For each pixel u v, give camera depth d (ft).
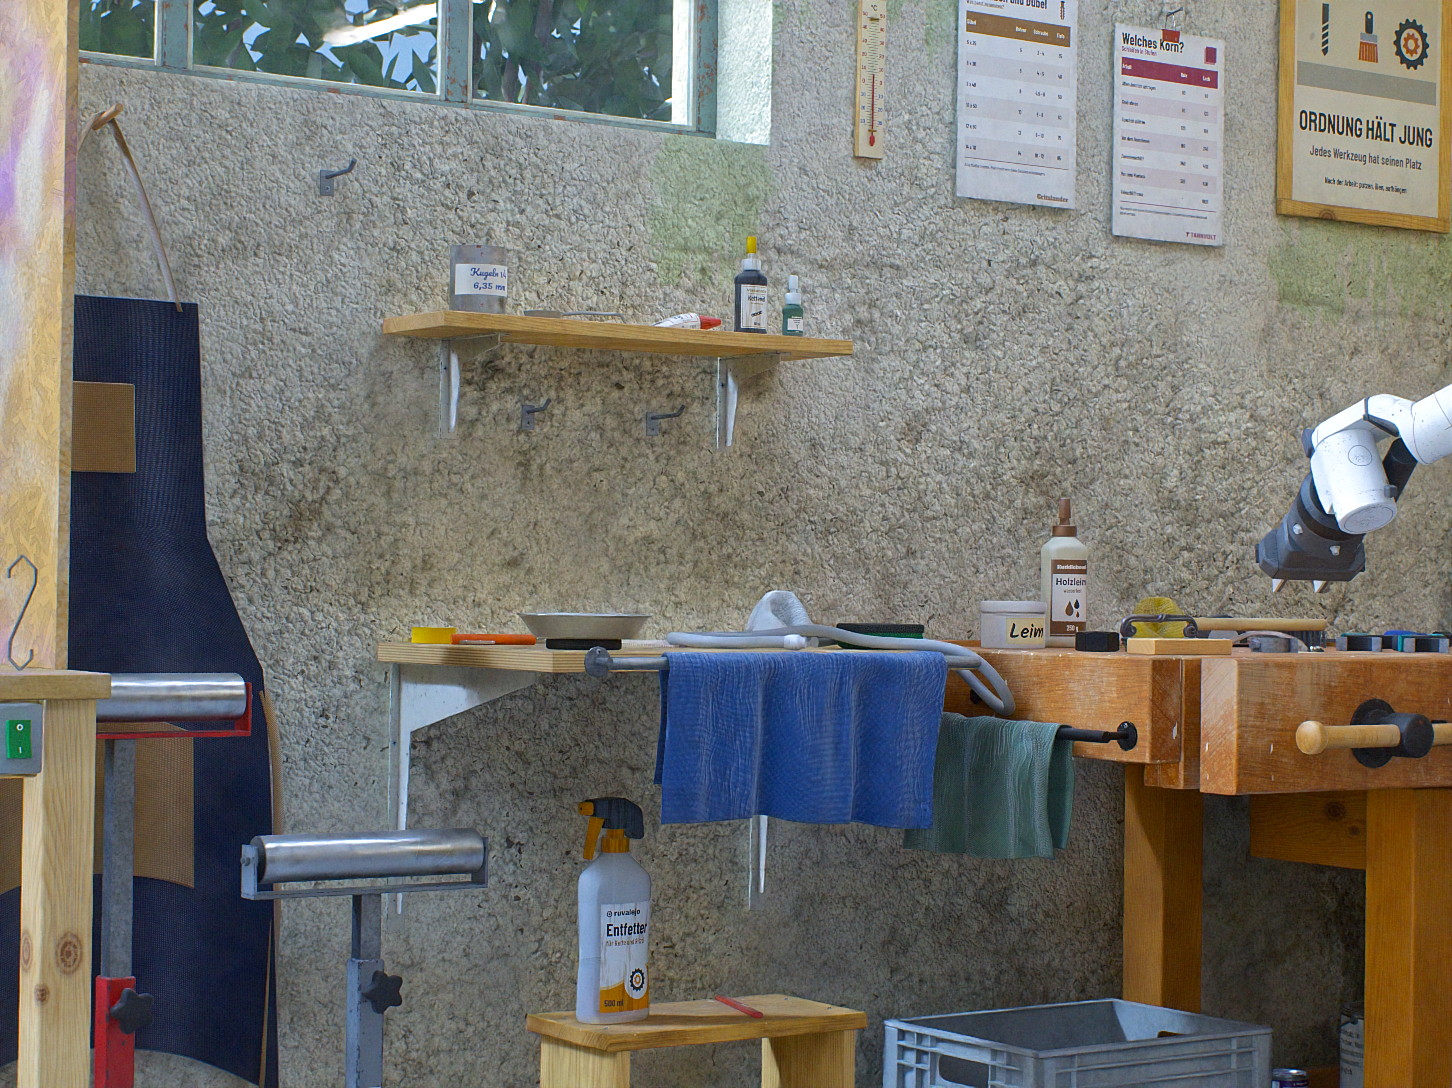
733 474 12.094
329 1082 11.020
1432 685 11.034
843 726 10.486
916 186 12.662
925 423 12.684
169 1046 10.544
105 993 9.528
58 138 8.470
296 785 10.939
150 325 10.529
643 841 11.826
